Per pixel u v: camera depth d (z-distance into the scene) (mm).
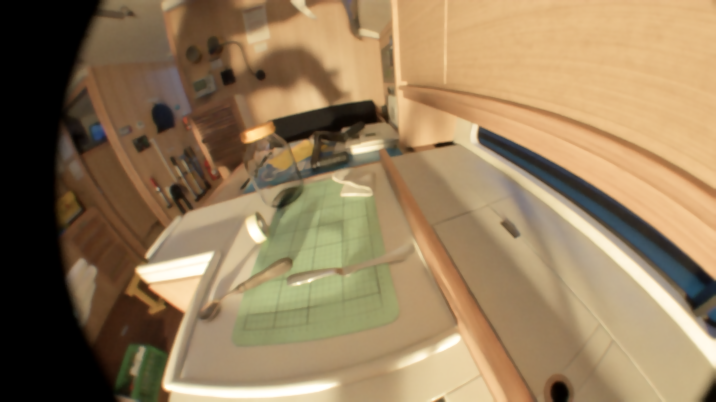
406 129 550
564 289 172
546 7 86
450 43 214
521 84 135
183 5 384
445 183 393
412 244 255
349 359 138
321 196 375
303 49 905
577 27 73
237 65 769
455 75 227
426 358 141
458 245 253
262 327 149
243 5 597
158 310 566
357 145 580
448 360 137
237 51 726
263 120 1023
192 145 1356
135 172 607
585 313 140
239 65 775
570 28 77
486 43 157
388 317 176
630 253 166
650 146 60
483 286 197
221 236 268
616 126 80
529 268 208
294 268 224
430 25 245
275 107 1018
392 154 565
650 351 71
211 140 840
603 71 69
